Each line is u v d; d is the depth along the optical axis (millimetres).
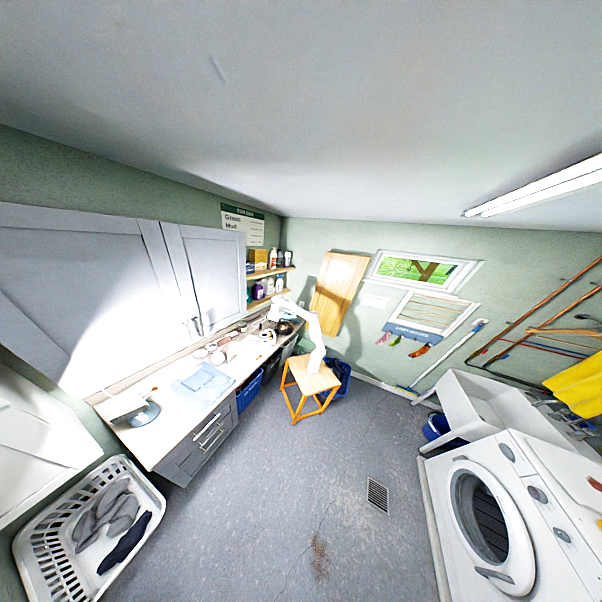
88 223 411
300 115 276
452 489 995
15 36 199
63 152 497
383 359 1816
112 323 543
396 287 1413
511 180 416
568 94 197
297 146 369
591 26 140
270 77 216
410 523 1029
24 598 639
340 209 984
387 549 931
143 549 855
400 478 1227
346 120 276
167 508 987
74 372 505
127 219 468
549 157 313
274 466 1218
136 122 345
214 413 939
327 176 517
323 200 817
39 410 482
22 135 438
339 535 959
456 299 1251
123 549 816
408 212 873
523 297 1090
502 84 193
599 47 153
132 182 644
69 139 457
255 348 1386
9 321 372
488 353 1332
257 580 809
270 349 1396
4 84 279
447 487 1014
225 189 812
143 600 739
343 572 852
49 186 500
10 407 385
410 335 1537
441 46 164
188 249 659
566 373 944
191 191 832
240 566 838
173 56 203
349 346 1947
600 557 519
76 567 780
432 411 1704
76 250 417
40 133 440
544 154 306
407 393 1868
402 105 236
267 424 1485
